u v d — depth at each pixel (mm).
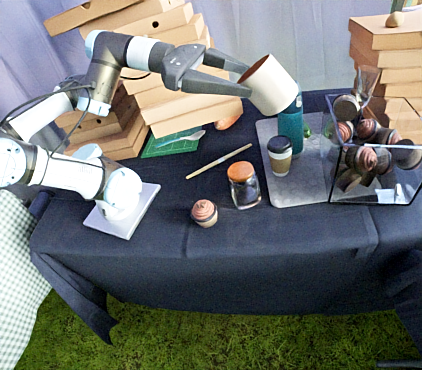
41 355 1067
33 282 1062
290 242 503
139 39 359
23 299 986
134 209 658
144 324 1110
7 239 970
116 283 836
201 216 551
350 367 789
